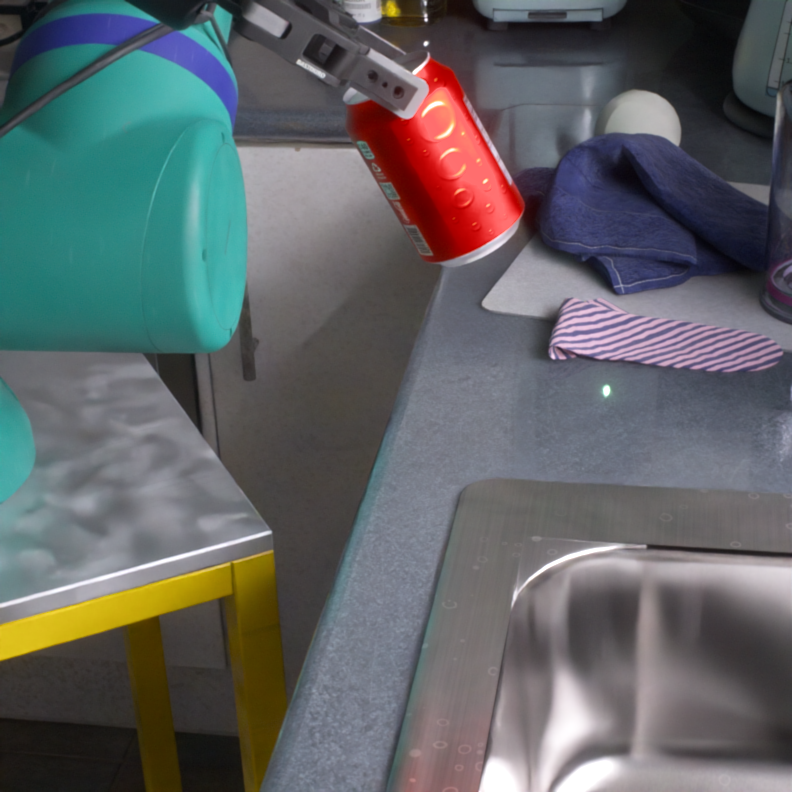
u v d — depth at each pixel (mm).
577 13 1880
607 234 1325
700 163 1393
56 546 1148
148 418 1301
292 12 824
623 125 1452
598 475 1068
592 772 1048
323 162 1753
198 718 2227
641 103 1455
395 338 1842
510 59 1828
